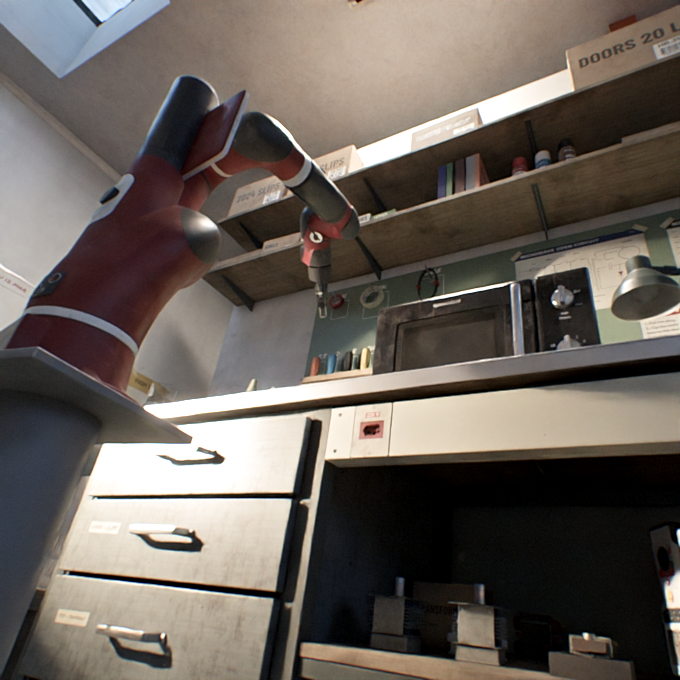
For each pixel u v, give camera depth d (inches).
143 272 24.18
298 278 86.41
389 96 110.77
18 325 20.21
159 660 31.08
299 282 87.45
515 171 67.01
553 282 38.52
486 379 29.62
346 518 37.91
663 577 30.38
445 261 76.26
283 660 27.92
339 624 34.87
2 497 18.02
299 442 34.55
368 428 32.99
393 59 103.32
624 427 24.98
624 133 69.65
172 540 35.64
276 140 40.28
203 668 29.34
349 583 36.86
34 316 20.63
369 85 108.97
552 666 25.20
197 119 31.47
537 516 51.53
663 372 26.19
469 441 28.64
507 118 69.52
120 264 23.56
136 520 38.50
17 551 17.95
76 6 122.74
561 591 47.17
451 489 54.65
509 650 46.79
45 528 19.06
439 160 77.07
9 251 112.22
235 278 88.44
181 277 26.70
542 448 26.49
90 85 116.29
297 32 100.52
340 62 105.08
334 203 48.57
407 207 86.60
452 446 28.99
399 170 79.61
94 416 21.59
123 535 38.35
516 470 45.59
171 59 108.48
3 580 17.42
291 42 102.44
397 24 97.13
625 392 25.82
